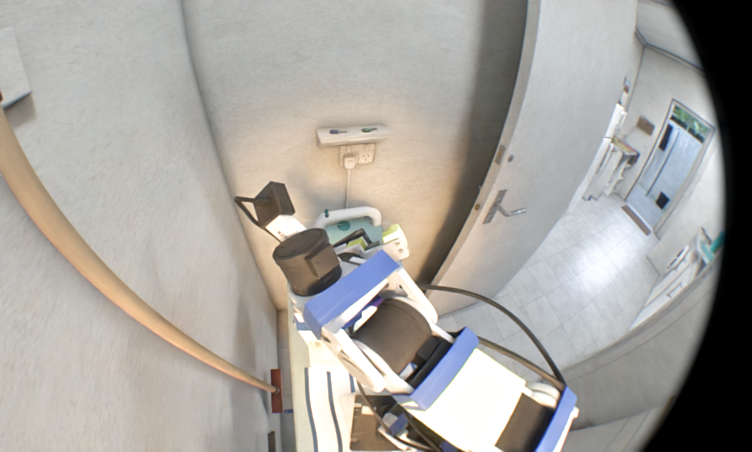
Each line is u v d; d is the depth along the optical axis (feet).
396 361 0.451
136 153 0.998
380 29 1.639
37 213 0.329
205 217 1.859
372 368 0.441
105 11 0.607
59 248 0.399
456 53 1.748
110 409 0.473
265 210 0.854
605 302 2.860
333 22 1.597
